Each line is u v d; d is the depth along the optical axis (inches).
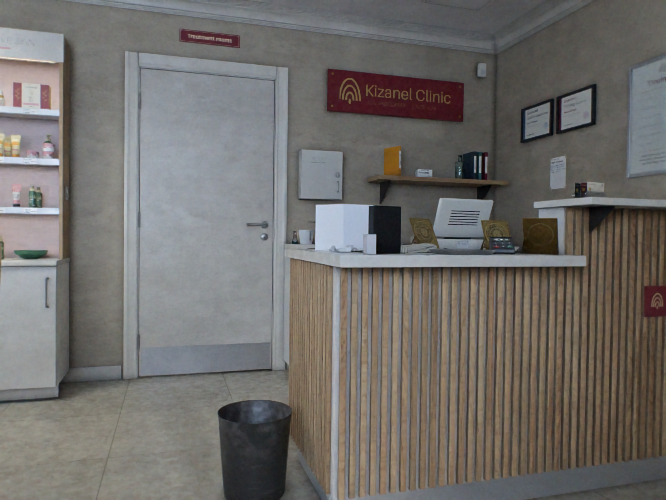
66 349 132.30
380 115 158.99
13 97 123.88
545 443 77.61
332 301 69.72
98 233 137.77
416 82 160.46
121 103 138.61
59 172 125.99
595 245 79.00
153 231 141.43
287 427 77.20
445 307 72.21
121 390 129.68
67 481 81.72
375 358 69.49
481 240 91.32
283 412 82.24
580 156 134.42
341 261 63.54
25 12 131.87
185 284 144.06
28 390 121.07
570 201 75.54
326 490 70.00
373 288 69.20
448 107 163.67
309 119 152.88
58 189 133.92
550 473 79.04
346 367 69.02
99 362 138.54
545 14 145.13
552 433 78.31
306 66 152.28
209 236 145.56
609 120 125.57
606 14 126.60
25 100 124.55
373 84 156.59
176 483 81.57
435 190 164.67
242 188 147.79
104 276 138.41
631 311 81.16
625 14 121.29
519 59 158.22
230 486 75.50
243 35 147.06
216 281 146.37
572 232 78.49
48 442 96.84
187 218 143.81
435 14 150.96
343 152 155.99
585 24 133.03
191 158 143.75
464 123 166.98
